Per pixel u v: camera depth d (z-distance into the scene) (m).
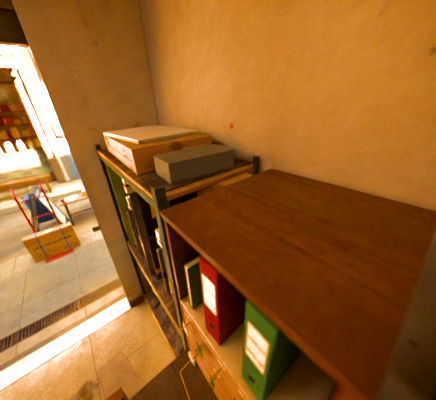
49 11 0.989
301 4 0.547
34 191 2.782
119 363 1.590
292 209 0.501
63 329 1.858
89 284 2.317
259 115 0.773
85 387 1.464
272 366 0.365
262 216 0.478
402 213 0.460
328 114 0.581
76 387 1.467
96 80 1.202
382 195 0.539
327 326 0.244
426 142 0.443
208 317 0.542
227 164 0.799
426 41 0.399
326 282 0.301
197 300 0.650
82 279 2.390
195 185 0.677
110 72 1.233
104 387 1.459
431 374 0.583
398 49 0.432
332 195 0.560
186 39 0.971
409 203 0.500
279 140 0.738
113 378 1.505
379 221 0.436
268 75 0.691
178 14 0.959
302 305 0.270
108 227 1.568
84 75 1.159
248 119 0.823
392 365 0.669
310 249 0.368
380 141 0.506
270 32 0.638
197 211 0.516
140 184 0.705
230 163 0.807
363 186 0.568
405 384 0.654
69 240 2.855
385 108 0.479
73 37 1.075
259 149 0.827
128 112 1.375
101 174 1.402
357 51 0.486
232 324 0.557
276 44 0.635
